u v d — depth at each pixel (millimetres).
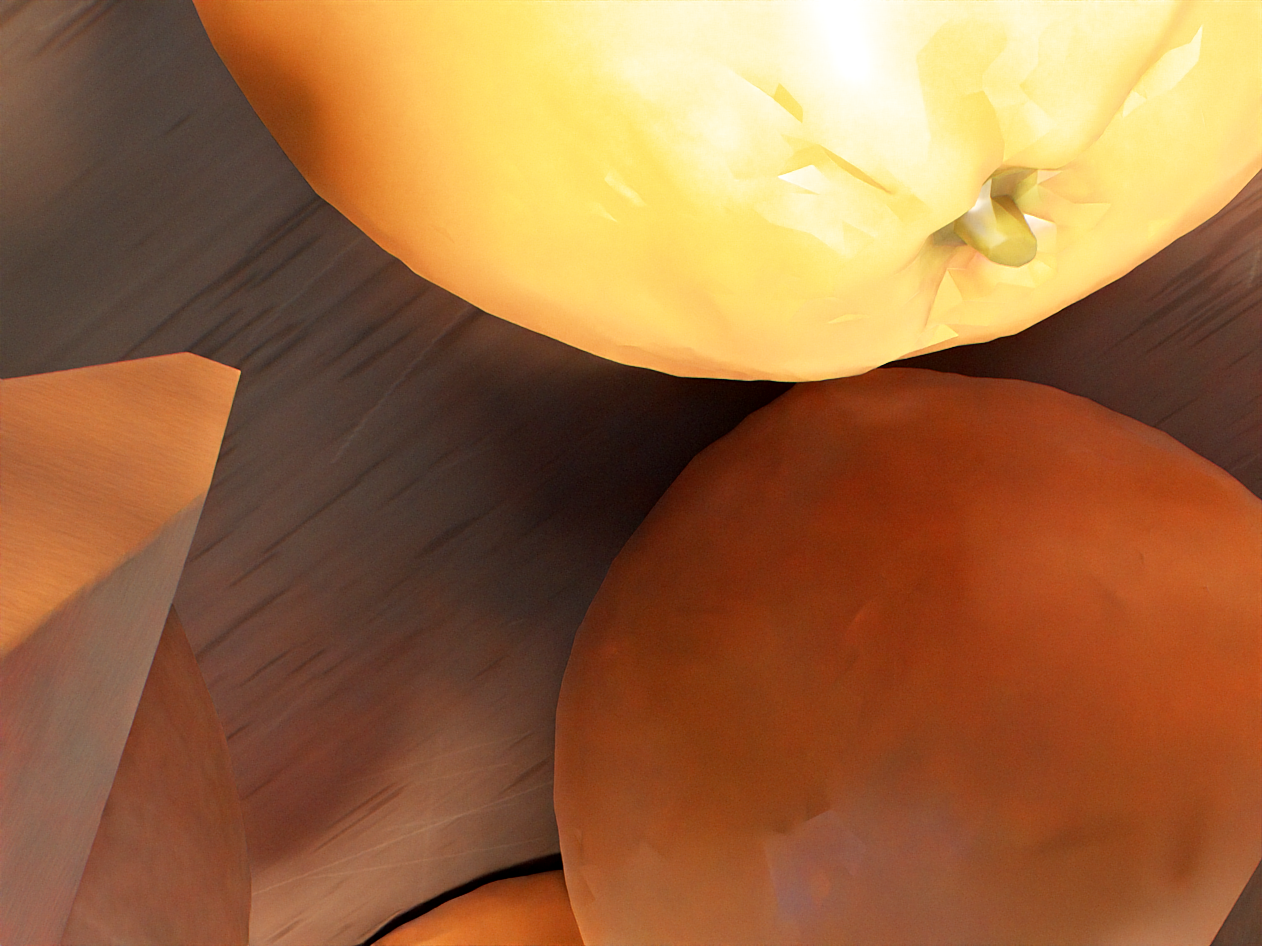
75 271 208
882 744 208
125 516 70
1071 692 208
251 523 236
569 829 227
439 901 291
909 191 139
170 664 177
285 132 156
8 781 65
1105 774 208
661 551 224
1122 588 211
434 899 290
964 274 151
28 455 72
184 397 85
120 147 200
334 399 227
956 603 209
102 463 74
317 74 148
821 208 141
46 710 66
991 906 209
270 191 207
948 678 207
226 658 249
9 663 60
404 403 229
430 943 279
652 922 220
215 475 230
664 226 145
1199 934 216
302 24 146
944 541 210
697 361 156
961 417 218
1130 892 211
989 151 140
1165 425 263
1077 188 148
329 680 256
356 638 252
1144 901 212
